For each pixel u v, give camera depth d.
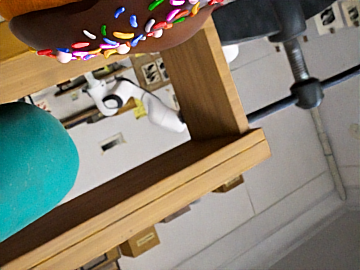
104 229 0.866
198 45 1.028
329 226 8.050
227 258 7.491
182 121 3.198
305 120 8.377
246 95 7.841
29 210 0.111
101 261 6.426
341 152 8.393
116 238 0.875
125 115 6.865
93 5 0.155
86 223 0.852
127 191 0.931
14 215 0.109
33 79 0.830
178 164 0.985
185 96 1.102
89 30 0.160
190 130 1.127
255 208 7.787
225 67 1.022
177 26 0.485
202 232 7.318
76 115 6.543
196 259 7.244
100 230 0.864
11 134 0.110
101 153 6.668
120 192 0.941
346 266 6.852
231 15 1.337
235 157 1.003
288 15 1.406
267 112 1.426
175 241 7.103
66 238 0.835
